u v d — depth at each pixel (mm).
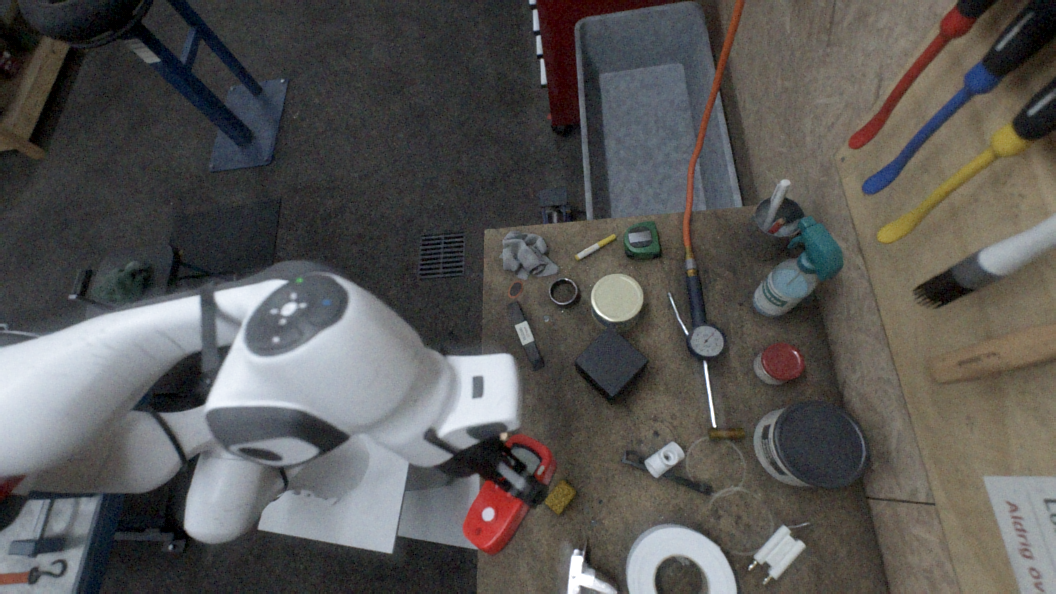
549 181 2067
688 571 736
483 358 396
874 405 699
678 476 776
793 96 897
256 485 742
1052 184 400
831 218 788
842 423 679
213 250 2258
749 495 757
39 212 2574
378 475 1055
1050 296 408
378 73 2485
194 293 422
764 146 1051
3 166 2765
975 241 482
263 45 2730
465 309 1925
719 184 1195
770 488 756
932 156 534
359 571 1649
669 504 773
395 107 2380
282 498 1075
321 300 291
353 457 1026
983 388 484
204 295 417
